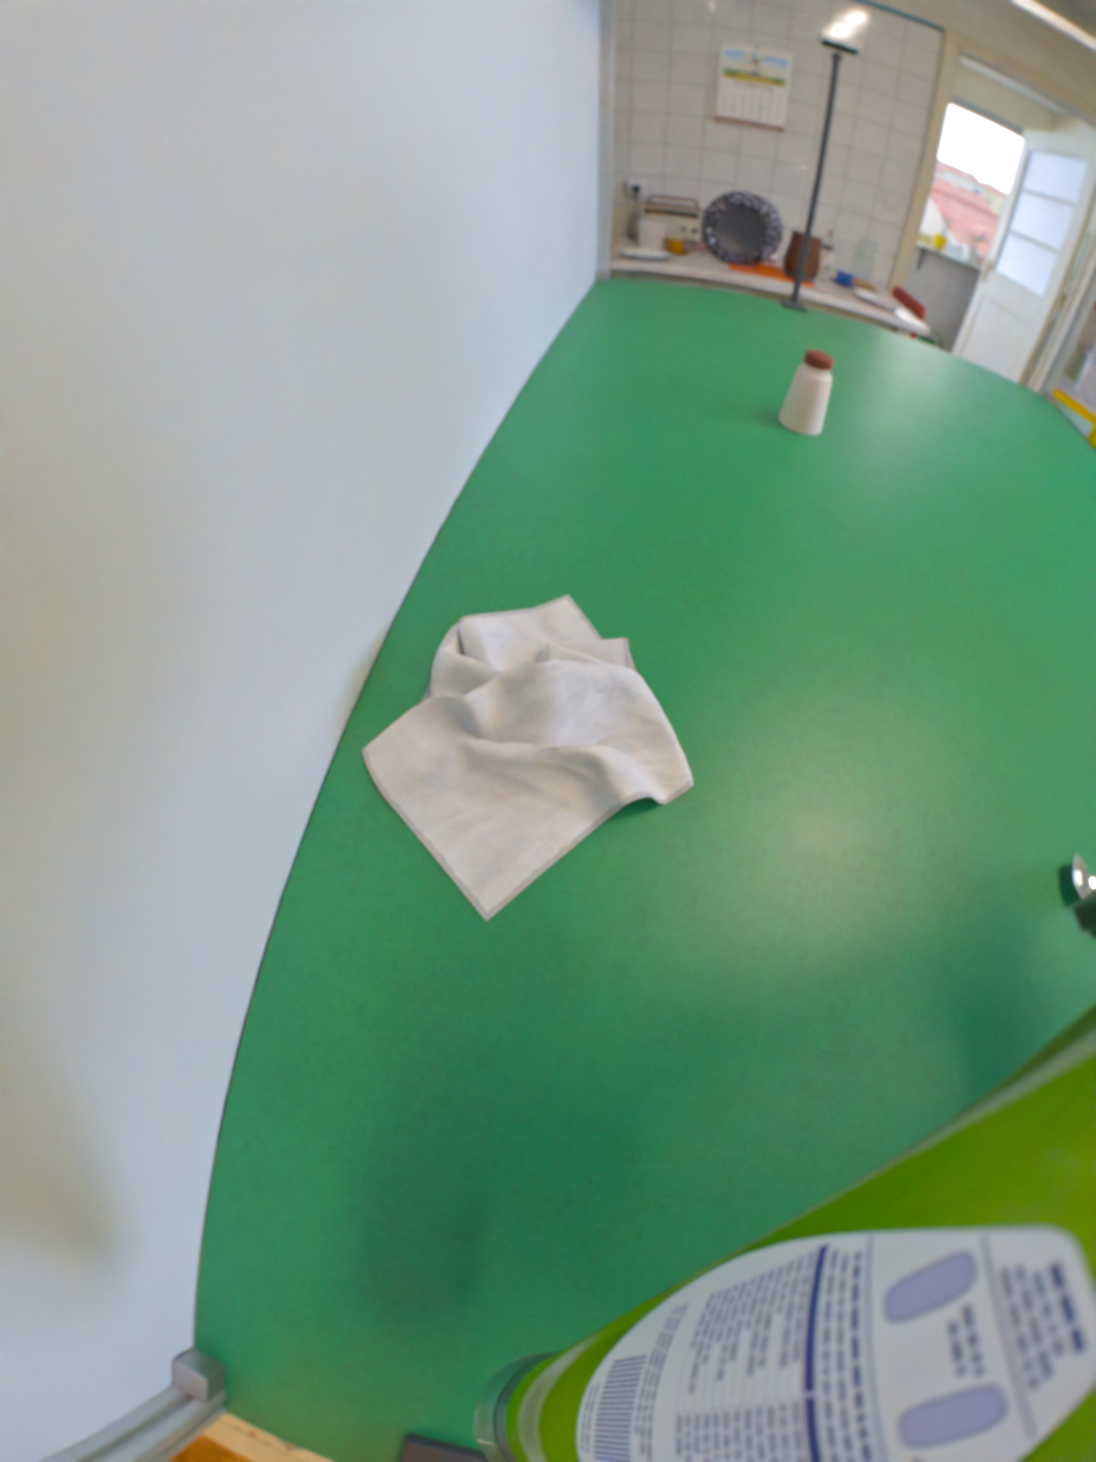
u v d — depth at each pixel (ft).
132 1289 0.375
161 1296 0.430
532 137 1.262
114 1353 0.249
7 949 0.361
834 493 1.672
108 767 0.534
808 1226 0.216
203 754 0.727
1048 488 1.906
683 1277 0.621
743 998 0.893
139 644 0.562
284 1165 0.718
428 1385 0.480
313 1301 0.566
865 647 1.305
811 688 1.237
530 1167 0.746
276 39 0.238
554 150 1.533
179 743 0.669
